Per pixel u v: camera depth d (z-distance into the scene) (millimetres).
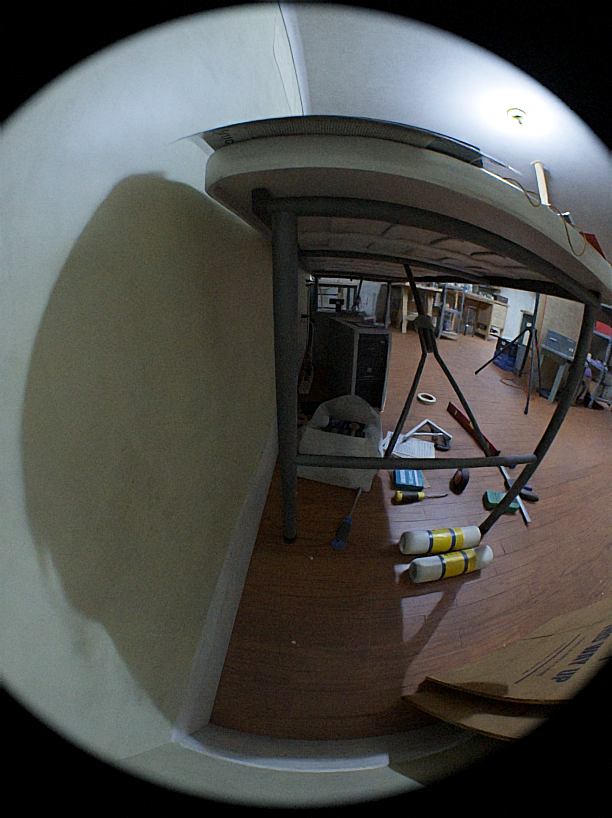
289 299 251
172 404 221
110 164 64
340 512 609
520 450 757
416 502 615
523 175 671
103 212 84
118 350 139
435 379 1513
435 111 481
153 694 75
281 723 124
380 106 636
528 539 386
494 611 253
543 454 305
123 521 140
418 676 183
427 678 169
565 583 189
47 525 70
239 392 433
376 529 548
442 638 248
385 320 1712
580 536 278
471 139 627
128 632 101
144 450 177
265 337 607
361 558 476
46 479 77
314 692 192
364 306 3932
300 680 218
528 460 323
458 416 1013
